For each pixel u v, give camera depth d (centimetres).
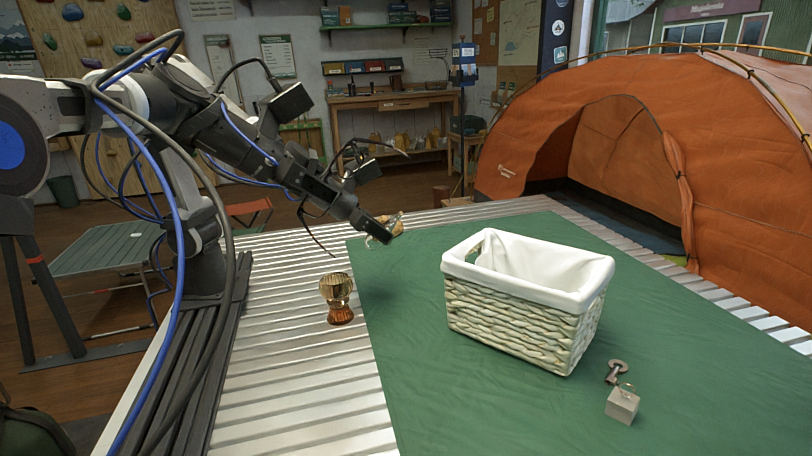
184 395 20.7
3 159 21.6
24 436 122.4
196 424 51.4
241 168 49.0
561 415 53.2
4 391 119.8
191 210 73.6
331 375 62.4
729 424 50.6
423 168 490.3
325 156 460.1
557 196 249.3
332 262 98.2
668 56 144.9
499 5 343.0
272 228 332.2
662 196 187.0
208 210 76.3
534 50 301.4
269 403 57.9
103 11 370.9
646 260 90.9
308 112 454.9
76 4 364.5
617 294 78.8
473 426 52.3
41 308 234.0
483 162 248.0
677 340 65.6
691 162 122.0
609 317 72.1
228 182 462.6
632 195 205.9
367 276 90.7
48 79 28.7
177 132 43.7
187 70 64.1
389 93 437.2
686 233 119.6
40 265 170.3
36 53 370.3
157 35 387.5
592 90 167.6
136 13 377.3
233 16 403.6
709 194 116.1
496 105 362.9
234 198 416.0
